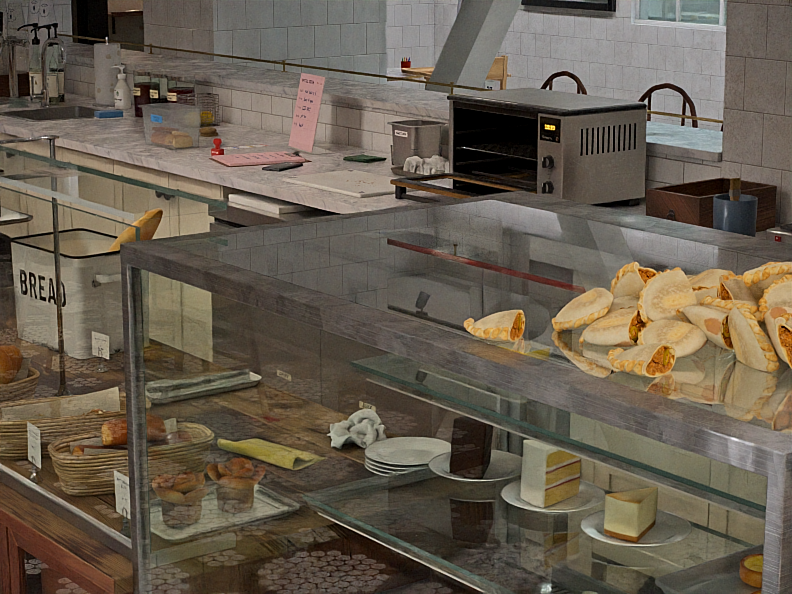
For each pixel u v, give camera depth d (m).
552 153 5.225
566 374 1.918
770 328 1.928
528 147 5.590
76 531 2.983
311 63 8.520
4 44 8.124
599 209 2.926
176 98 7.339
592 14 11.588
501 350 2.019
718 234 2.710
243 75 7.445
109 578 2.783
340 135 6.760
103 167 6.782
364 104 6.583
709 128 10.899
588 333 2.039
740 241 2.655
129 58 8.249
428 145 6.151
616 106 5.297
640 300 2.045
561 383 1.886
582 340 2.047
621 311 2.054
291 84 7.084
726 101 5.168
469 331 2.063
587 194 5.281
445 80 9.685
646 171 5.472
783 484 1.651
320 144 6.754
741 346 1.948
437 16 12.884
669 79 11.114
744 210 4.608
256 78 7.321
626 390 1.855
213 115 7.275
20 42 8.097
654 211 4.944
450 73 9.642
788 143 5.002
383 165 6.226
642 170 5.404
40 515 3.060
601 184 5.309
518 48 12.220
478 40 9.447
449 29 12.794
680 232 2.726
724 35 10.695
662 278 2.060
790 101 4.975
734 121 5.154
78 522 2.989
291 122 7.018
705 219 4.836
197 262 2.506
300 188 5.738
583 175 5.257
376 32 8.721
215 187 6.134
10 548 3.130
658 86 8.153
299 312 2.275
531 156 5.391
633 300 2.122
